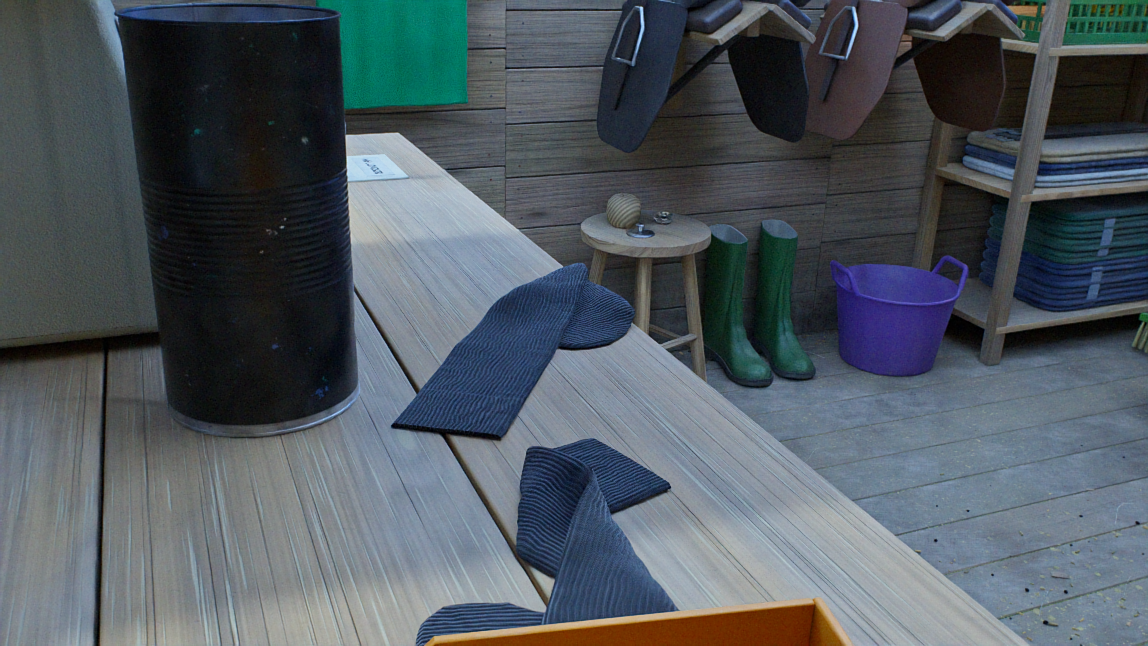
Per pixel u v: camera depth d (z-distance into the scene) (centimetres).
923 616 39.4
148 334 63.4
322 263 50.5
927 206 307.8
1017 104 311.8
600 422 53.9
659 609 37.3
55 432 51.2
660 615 27.0
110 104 57.0
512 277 75.4
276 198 47.7
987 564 200.3
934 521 214.5
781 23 218.1
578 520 41.3
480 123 249.8
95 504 45.2
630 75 236.7
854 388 275.4
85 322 59.4
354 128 238.7
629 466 49.0
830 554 43.2
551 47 249.9
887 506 219.5
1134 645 178.9
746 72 256.6
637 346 63.8
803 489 48.1
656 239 241.9
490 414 53.7
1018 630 181.7
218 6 52.7
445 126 246.7
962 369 289.5
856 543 44.0
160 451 49.8
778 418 257.3
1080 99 320.7
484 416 53.4
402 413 53.8
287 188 47.8
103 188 57.9
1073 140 293.5
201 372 50.3
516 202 260.7
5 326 57.8
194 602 39.0
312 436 51.7
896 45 240.8
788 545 43.7
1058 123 320.7
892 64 241.3
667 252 238.3
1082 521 216.1
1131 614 186.9
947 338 311.4
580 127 260.2
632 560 40.0
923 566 42.5
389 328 65.4
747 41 250.5
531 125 255.0
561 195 264.8
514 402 55.1
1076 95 319.5
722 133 276.4
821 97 260.8
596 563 39.7
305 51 46.5
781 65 240.3
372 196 95.9
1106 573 198.7
